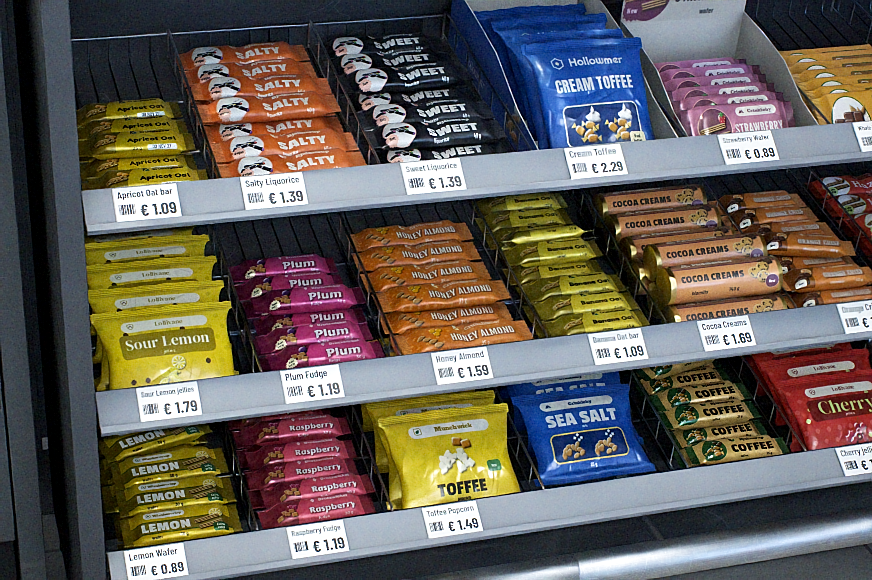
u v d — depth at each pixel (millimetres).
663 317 1956
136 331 1849
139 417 1763
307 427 2029
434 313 1970
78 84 1983
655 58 2058
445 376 1849
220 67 1950
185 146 1801
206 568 1835
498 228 2126
